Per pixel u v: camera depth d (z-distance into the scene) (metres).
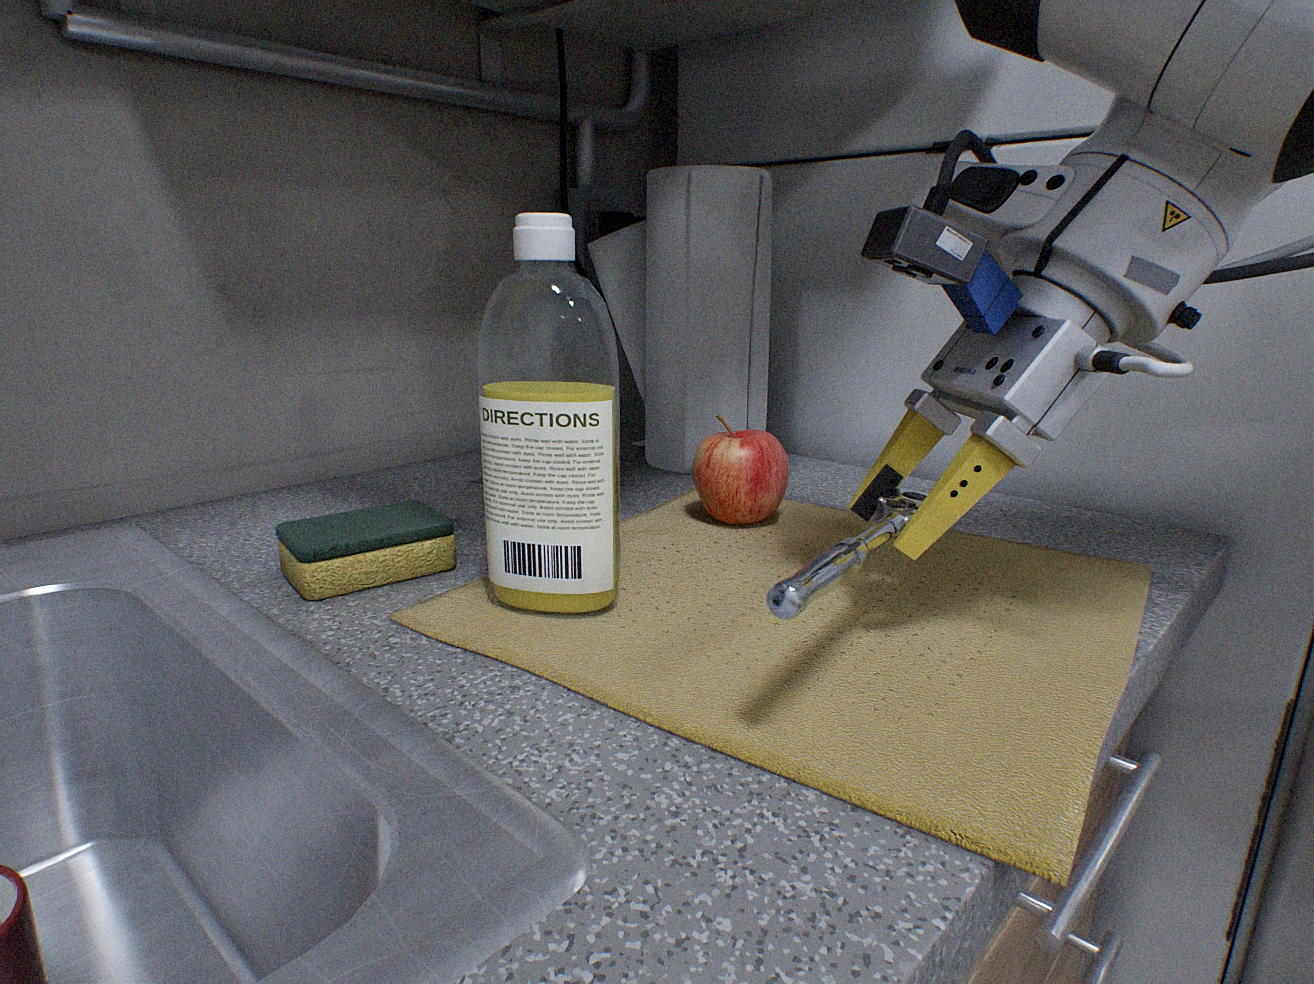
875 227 0.394
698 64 0.856
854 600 0.469
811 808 0.292
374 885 0.303
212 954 0.434
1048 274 0.376
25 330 0.553
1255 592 0.612
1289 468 0.583
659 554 0.540
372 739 0.328
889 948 0.232
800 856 0.268
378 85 0.675
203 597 0.464
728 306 0.706
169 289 0.611
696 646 0.411
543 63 0.814
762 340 0.750
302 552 0.457
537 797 0.297
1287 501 0.587
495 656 0.399
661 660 0.395
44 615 0.480
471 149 0.774
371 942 0.230
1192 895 0.687
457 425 0.824
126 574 0.499
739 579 0.499
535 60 0.806
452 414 0.817
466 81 0.733
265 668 0.385
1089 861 0.420
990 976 0.473
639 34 0.787
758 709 0.352
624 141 0.912
